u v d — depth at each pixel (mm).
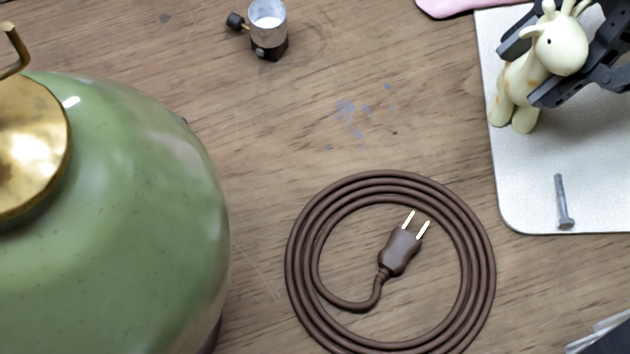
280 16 635
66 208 330
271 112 635
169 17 669
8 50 654
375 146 625
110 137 349
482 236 591
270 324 568
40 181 311
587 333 569
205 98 639
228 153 620
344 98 641
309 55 656
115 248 341
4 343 344
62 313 340
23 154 312
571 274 586
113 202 339
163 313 371
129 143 354
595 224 597
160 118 397
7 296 329
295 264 580
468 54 659
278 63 653
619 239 597
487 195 610
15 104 321
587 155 619
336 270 584
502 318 572
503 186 608
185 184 381
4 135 312
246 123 631
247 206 603
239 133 627
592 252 593
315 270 579
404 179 609
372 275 583
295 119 633
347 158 620
